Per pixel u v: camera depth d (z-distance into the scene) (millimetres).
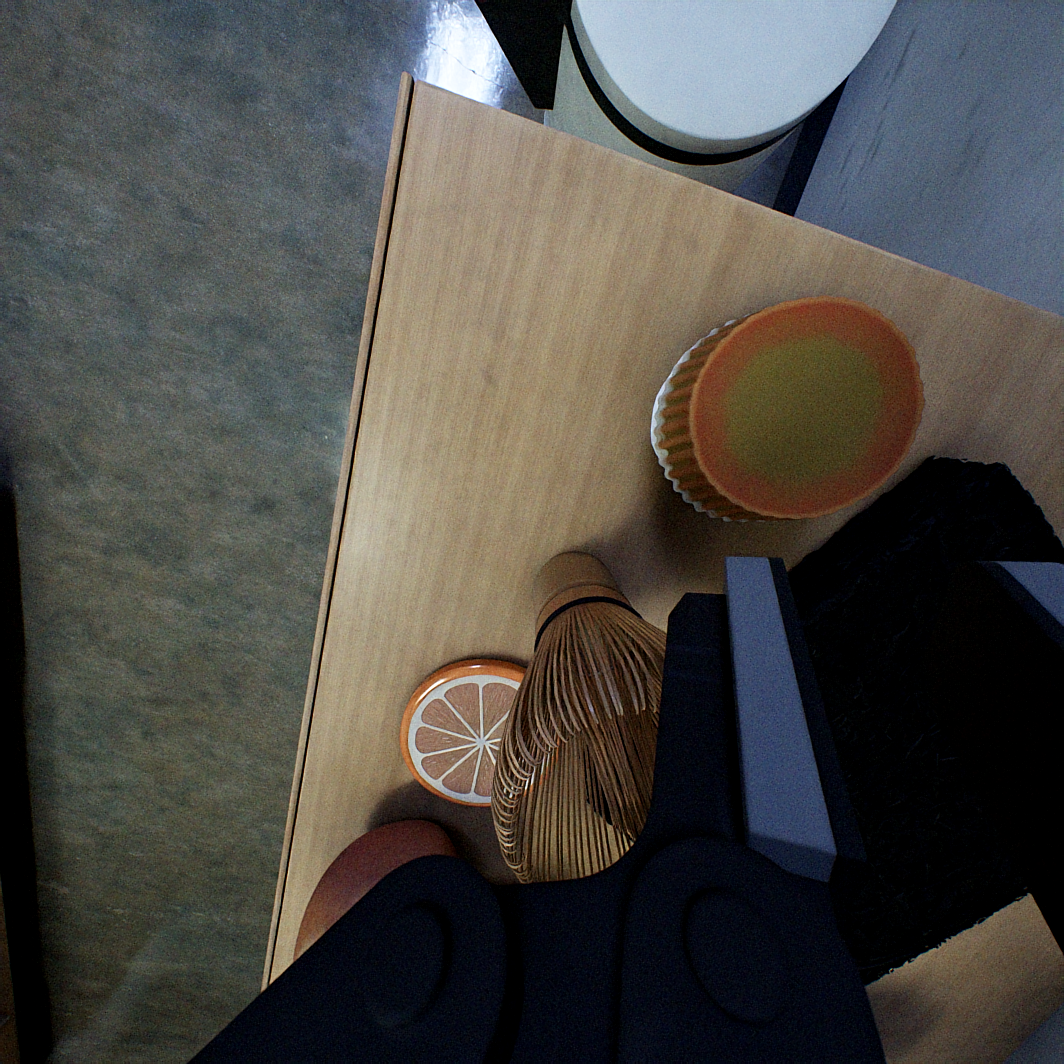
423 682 182
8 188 870
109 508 1068
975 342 150
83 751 1286
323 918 159
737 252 140
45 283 921
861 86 716
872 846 183
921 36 607
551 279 142
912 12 638
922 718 163
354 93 835
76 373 975
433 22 805
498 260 140
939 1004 262
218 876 1448
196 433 1019
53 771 1306
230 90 830
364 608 176
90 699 1232
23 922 1478
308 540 1102
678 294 144
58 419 1004
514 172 133
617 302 144
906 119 594
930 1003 261
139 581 1127
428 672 185
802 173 825
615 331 147
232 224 895
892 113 625
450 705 182
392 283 141
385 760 199
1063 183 383
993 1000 262
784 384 105
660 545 170
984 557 143
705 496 122
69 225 891
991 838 182
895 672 156
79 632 1168
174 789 1335
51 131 844
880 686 158
